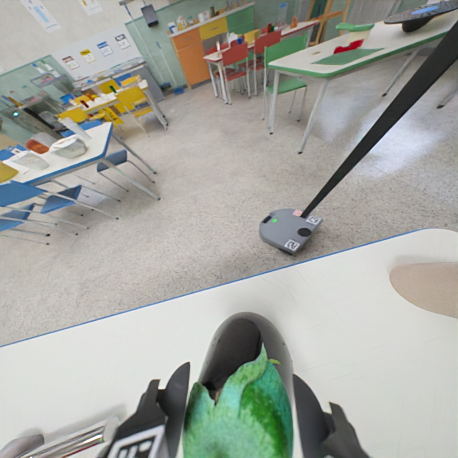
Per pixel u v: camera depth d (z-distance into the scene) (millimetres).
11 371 227
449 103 1272
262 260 886
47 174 848
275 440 64
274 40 1817
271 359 101
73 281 1115
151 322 221
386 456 123
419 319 162
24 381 216
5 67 2657
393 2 1785
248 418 68
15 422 191
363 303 180
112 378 194
